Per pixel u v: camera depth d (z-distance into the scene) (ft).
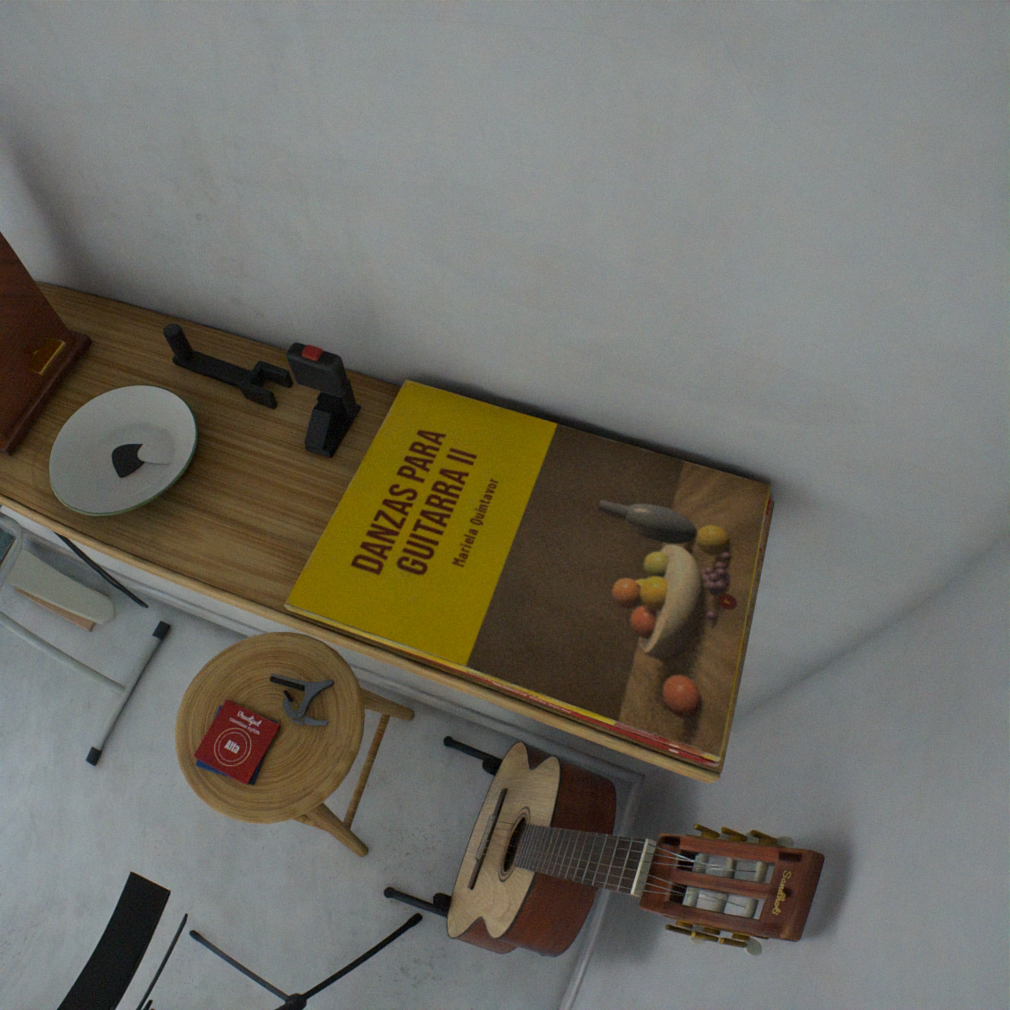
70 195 1.490
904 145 0.797
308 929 4.382
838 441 1.331
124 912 2.009
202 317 1.765
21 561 5.269
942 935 1.069
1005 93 0.708
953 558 1.497
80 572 5.622
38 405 1.598
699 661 1.278
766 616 2.068
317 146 1.167
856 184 0.885
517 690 1.265
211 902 4.425
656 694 1.246
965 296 0.949
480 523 1.412
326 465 1.577
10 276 1.421
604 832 3.056
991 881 1.006
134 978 4.103
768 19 0.732
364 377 1.707
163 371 1.704
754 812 2.388
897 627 1.791
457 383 1.614
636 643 1.293
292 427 1.628
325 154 1.177
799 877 1.507
